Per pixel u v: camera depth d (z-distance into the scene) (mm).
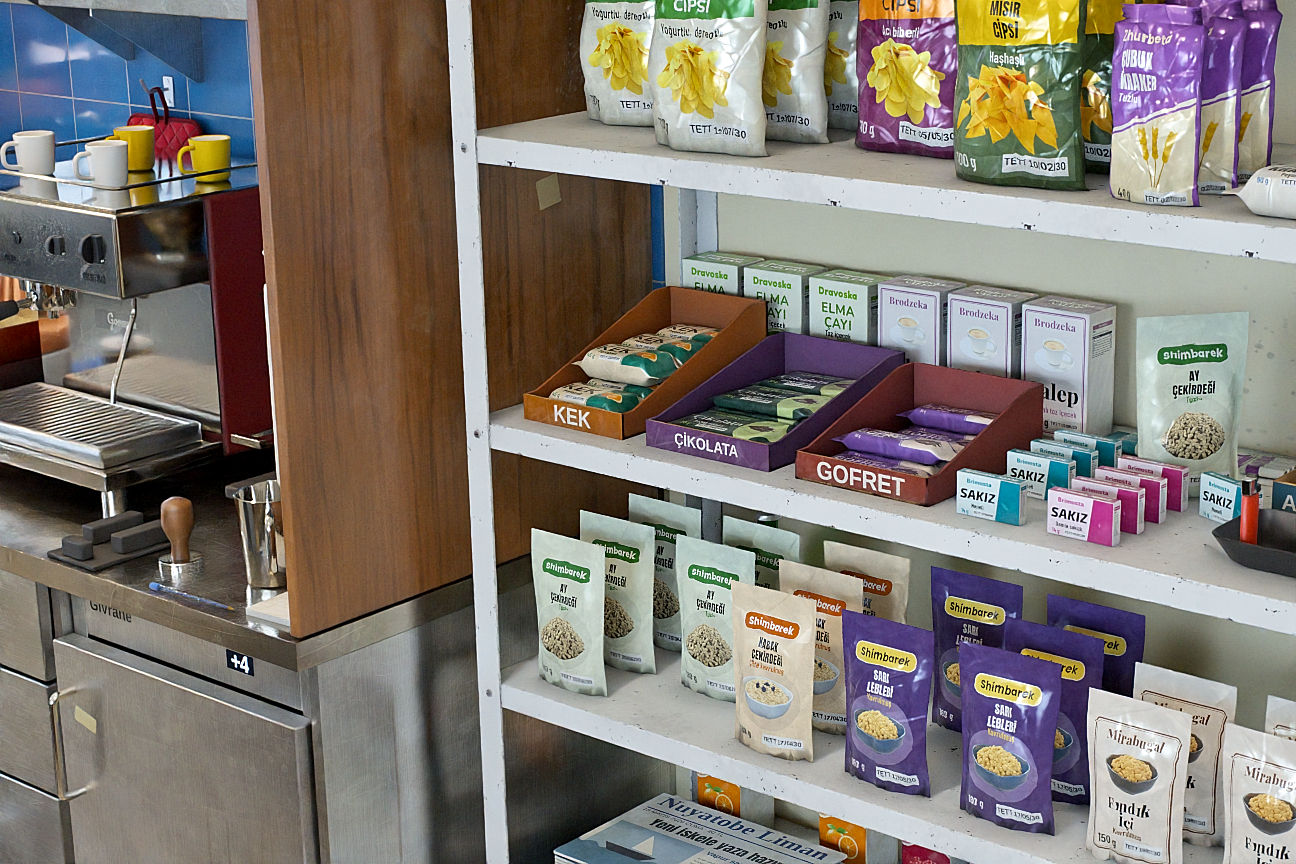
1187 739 2175
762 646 2495
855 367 2639
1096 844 2260
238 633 2666
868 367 2626
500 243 2749
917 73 2307
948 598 2539
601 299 2902
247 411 3207
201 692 2766
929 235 2697
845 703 2553
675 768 3169
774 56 2424
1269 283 2426
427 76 2616
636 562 2722
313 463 2580
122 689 2871
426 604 2748
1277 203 1974
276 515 2751
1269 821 2119
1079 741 2348
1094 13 2171
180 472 3260
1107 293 2557
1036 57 2109
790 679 2477
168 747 2832
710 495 2446
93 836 2993
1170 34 2018
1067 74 2103
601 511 2969
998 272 2646
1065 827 2329
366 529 2659
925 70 2302
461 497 2769
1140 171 2055
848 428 2465
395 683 2731
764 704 2500
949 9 2286
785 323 2747
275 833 2723
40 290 3197
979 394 2492
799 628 2465
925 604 2823
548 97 2771
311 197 2515
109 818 2957
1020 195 2122
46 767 3035
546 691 2709
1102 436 2530
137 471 3080
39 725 3024
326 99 2509
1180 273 2492
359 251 2581
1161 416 2289
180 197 3076
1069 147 2119
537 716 2705
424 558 2738
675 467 2471
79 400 3312
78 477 3083
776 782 2475
